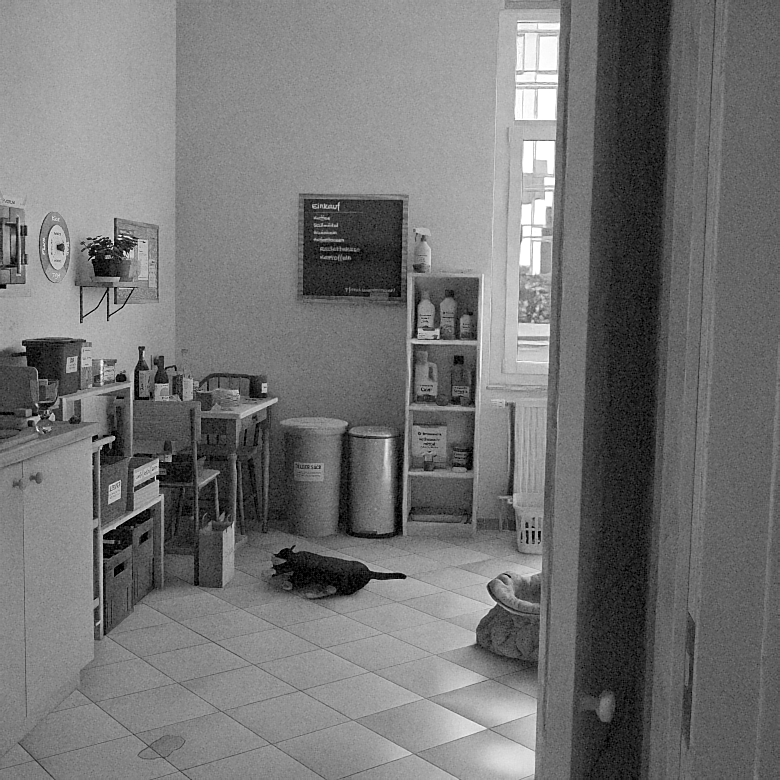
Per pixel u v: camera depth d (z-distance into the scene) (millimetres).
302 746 3118
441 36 5774
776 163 839
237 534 5757
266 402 5514
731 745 885
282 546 5513
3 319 4026
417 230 5785
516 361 6000
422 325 5819
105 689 3523
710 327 859
